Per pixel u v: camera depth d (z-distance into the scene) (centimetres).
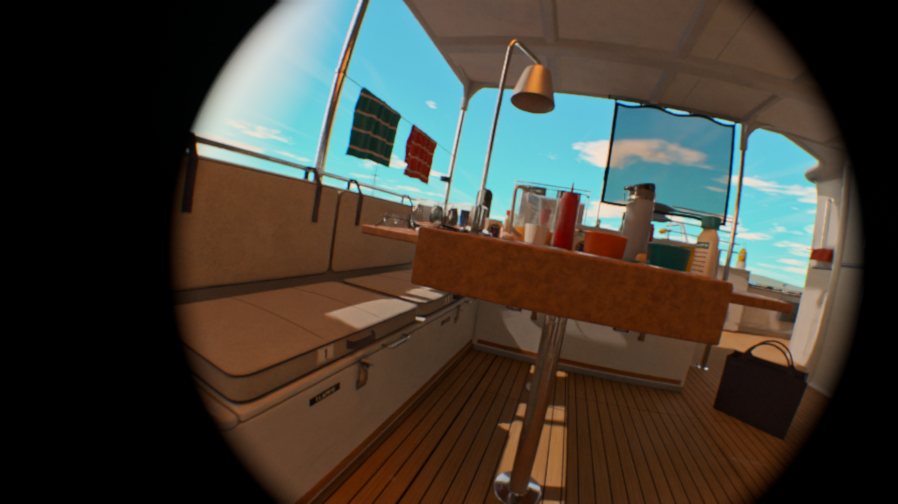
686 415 128.3
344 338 62.8
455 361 155.4
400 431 90.8
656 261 43.0
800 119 159.5
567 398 135.1
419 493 67.1
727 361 135.6
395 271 153.0
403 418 98.3
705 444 104.3
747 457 94.7
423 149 178.5
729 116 189.5
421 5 136.5
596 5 120.7
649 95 194.0
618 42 145.2
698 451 99.5
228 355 40.5
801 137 179.9
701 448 101.5
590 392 144.2
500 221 68.1
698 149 194.3
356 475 67.4
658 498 74.8
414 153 171.0
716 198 197.1
